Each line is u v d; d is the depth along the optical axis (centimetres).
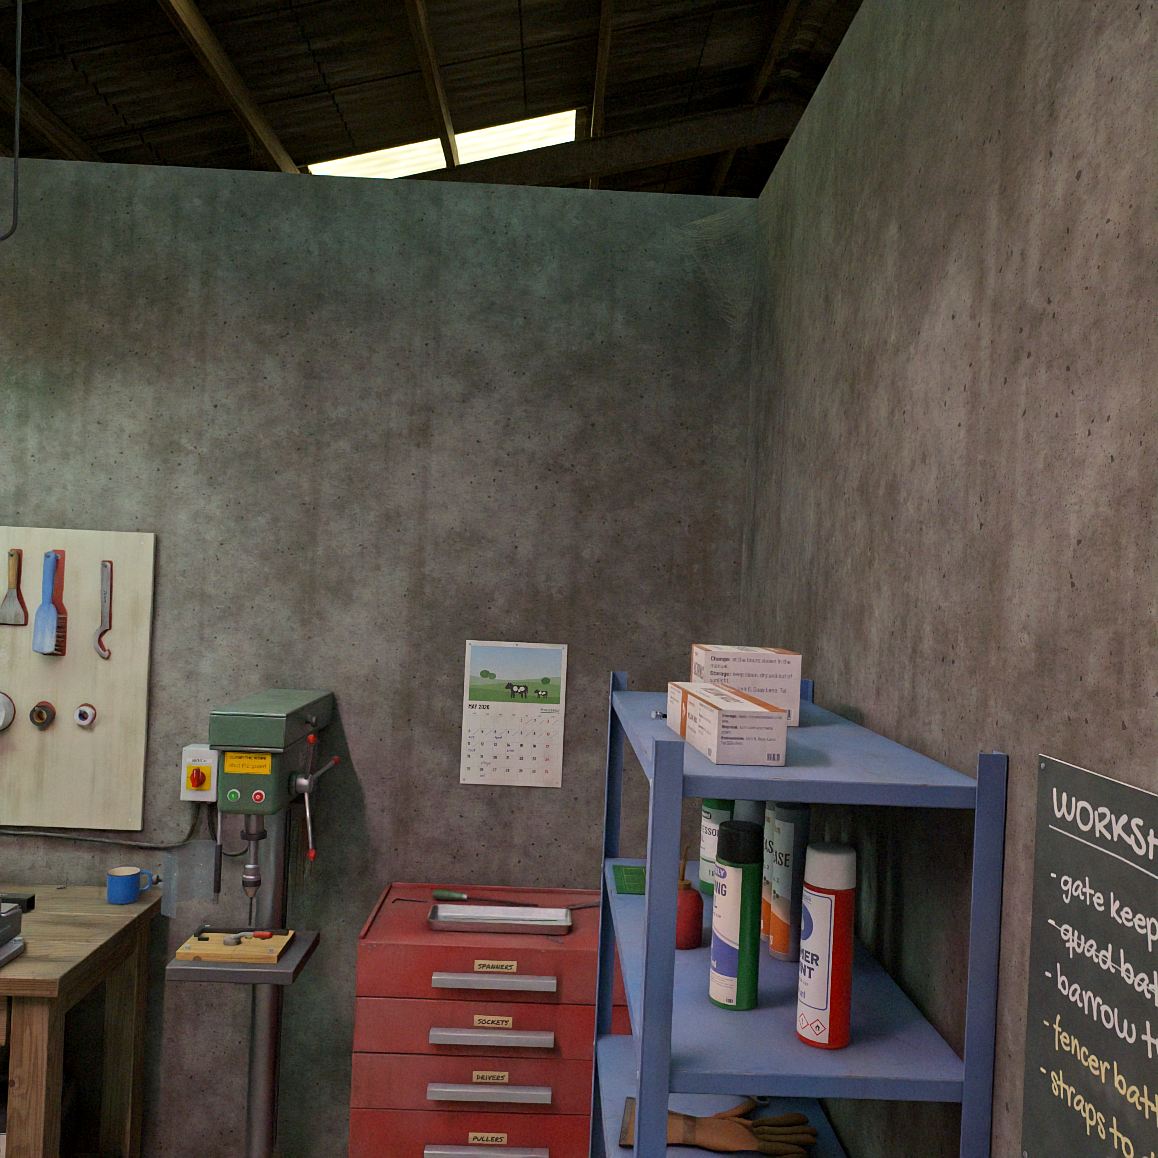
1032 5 121.3
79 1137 290.0
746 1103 179.1
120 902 274.2
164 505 290.3
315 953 291.6
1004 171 127.1
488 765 292.2
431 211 292.0
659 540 293.8
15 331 289.1
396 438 291.9
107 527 289.9
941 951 135.8
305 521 291.3
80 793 287.8
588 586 293.3
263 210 290.8
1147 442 93.5
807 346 226.1
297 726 251.1
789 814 154.5
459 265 292.2
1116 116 101.4
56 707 287.6
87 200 289.6
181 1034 290.7
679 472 293.9
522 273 292.7
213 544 290.6
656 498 293.8
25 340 289.2
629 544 293.6
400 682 292.0
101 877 290.0
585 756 293.4
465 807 292.6
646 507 293.7
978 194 134.9
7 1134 228.1
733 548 294.3
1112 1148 93.1
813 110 230.5
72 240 289.5
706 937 163.5
